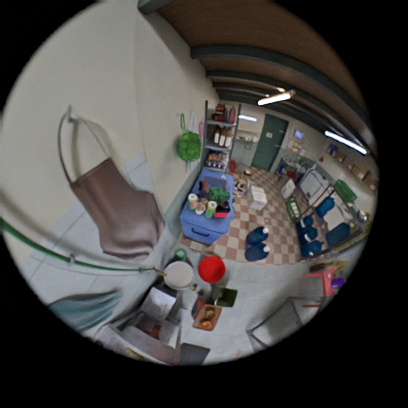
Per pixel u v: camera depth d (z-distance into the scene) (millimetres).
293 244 846
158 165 463
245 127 2508
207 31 158
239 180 2563
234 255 1064
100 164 187
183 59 337
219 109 1109
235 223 1539
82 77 68
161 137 427
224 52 290
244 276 746
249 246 1131
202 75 671
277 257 803
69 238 100
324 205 798
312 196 1357
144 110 283
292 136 1825
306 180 1738
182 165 776
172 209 793
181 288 676
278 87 484
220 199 918
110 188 220
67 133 95
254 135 2507
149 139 356
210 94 1148
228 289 600
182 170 804
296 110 910
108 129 191
